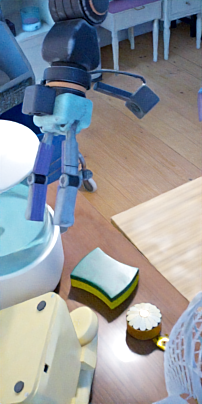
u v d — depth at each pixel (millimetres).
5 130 646
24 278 675
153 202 968
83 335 644
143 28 3405
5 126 660
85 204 904
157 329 684
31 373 519
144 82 496
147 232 911
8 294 683
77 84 450
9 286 673
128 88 2856
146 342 687
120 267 755
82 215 883
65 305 593
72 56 442
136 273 746
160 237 899
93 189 2168
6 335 602
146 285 761
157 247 882
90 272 752
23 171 596
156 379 643
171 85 2858
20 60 1919
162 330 700
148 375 648
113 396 629
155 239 897
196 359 661
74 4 441
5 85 1858
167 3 2826
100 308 735
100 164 2346
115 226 940
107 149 2429
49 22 2580
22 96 2036
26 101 444
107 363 666
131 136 2498
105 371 657
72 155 442
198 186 995
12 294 685
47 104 440
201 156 2348
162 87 2845
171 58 3118
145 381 642
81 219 876
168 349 392
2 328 619
